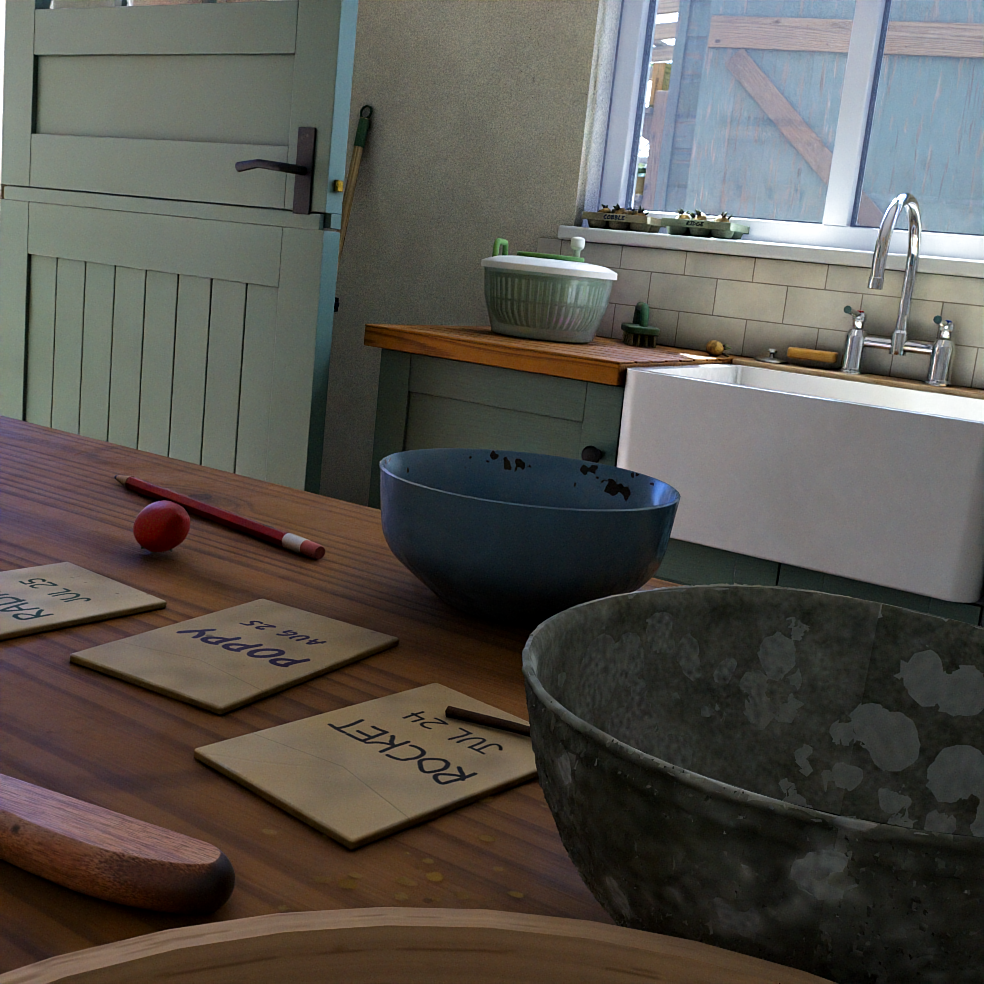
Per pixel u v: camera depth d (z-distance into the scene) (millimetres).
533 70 2664
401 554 471
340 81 2095
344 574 526
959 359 2237
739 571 1926
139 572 496
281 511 634
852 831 175
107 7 2385
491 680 413
